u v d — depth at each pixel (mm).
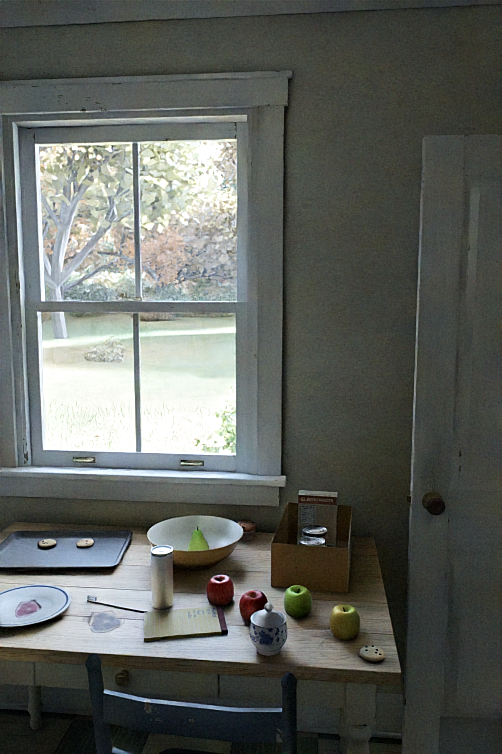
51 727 2326
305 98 2048
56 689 2405
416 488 1948
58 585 1806
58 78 2127
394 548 2205
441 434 1921
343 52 2018
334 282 2113
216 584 1678
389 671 1394
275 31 2033
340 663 1423
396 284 2091
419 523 1961
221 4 2024
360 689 1447
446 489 1941
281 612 1497
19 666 1562
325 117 2049
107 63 2103
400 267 2083
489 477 1937
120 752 1150
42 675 1557
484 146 1808
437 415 1915
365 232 2081
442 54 1987
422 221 1846
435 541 1965
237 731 1064
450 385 1900
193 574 1879
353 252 2093
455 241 1846
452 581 1990
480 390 1902
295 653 1463
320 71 2033
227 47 2055
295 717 1062
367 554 2028
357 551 2052
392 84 2014
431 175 1828
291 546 1775
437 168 1824
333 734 2292
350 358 2139
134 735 2284
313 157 2069
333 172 2068
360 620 1613
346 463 2186
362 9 1990
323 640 1519
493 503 1936
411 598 1994
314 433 2185
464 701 2031
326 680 1411
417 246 2069
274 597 1738
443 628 1999
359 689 1447
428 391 1907
